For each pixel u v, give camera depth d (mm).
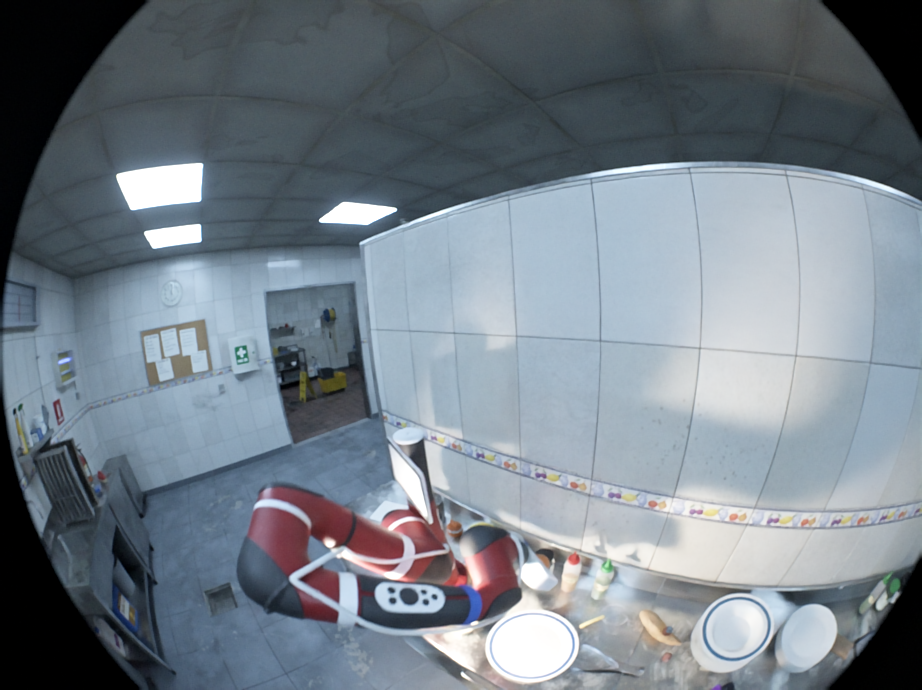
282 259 3240
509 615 702
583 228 702
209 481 2381
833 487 326
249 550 260
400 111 1043
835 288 322
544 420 883
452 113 1119
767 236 421
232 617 900
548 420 874
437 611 334
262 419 3144
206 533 1587
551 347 826
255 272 2967
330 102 847
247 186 1351
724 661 259
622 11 411
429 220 1029
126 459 1418
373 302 1348
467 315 997
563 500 886
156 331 1959
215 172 1016
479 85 907
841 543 255
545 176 2019
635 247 631
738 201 447
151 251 1593
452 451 1183
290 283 3375
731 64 455
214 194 1253
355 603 287
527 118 1189
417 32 559
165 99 318
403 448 716
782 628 249
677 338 608
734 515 534
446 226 984
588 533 842
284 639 918
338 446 3629
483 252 910
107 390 1363
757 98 565
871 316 249
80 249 601
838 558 244
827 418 360
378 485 2806
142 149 452
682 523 637
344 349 8139
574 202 700
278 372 6584
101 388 1284
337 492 2632
